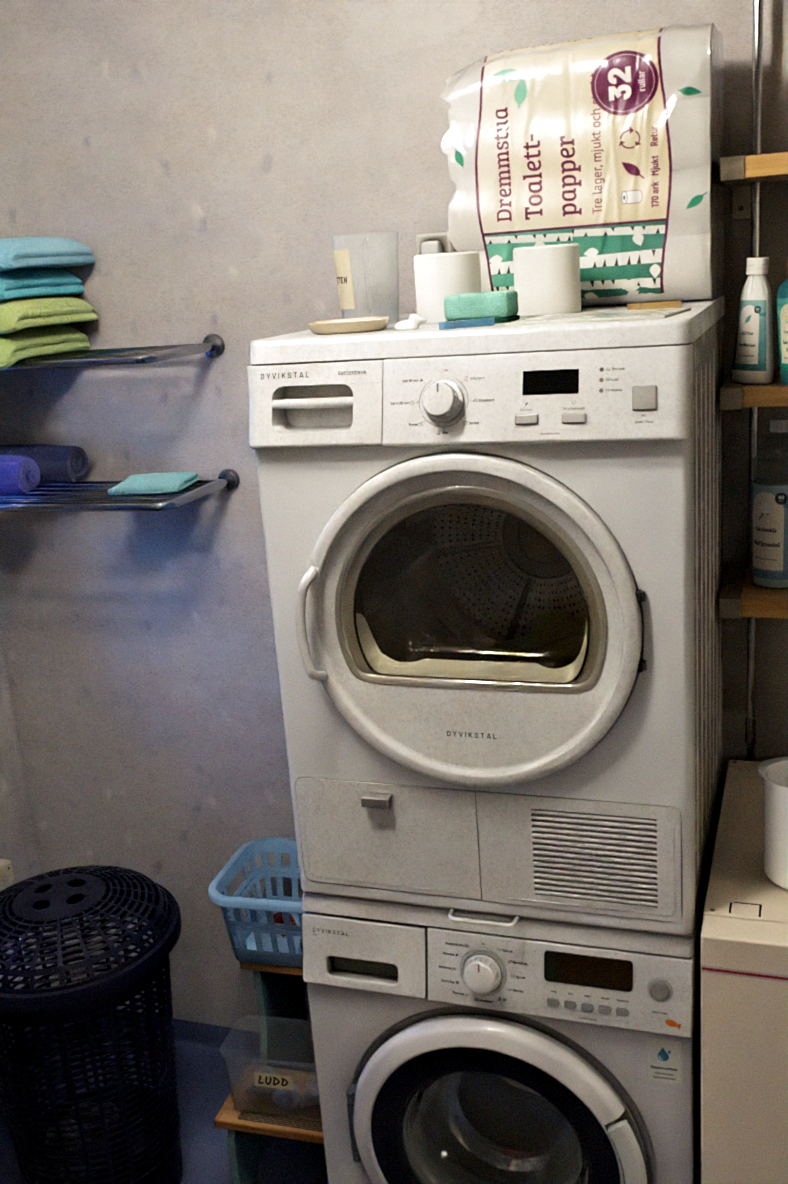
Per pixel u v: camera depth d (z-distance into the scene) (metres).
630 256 1.761
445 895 1.734
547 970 1.706
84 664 2.639
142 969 2.127
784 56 1.851
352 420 1.614
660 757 1.564
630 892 1.639
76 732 2.702
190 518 2.442
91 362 2.115
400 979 1.787
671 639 1.513
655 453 1.453
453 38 2.006
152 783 2.672
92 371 2.420
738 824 1.866
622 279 1.774
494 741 1.629
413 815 1.713
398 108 2.069
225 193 2.217
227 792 2.610
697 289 1.749
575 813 1.628
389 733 1.679
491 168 1.798
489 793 1.661
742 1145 1.647
